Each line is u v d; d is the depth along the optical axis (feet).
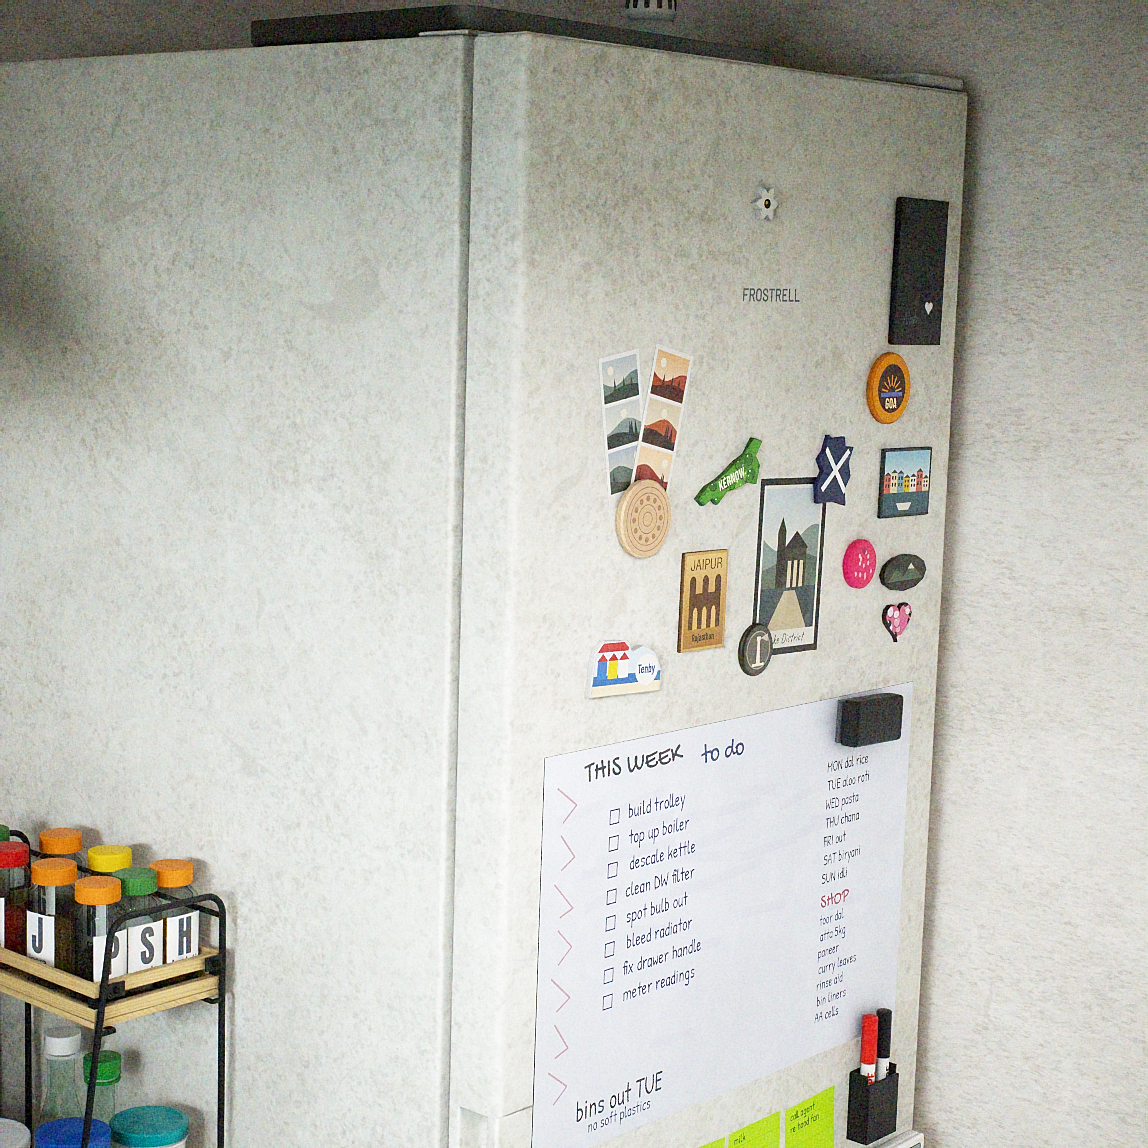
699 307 5.841
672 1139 6.177
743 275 5.965
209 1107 6.392
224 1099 6.252
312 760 5.966
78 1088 6.816
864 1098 6.787
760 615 6.198
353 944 5.920
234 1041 6.290
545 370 5.423
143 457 6.338
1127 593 6.643
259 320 5.956
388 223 5.599
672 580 5.889
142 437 6.333
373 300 5.658
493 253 5.369
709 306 5.872
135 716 6.466
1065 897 6.871
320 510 5.859
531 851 5.590
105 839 6.614
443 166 5.455
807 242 6.163
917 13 6.951
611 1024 5.908
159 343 6.246
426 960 5.737
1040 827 6.908
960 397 6.966
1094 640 6.729
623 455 5.677
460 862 5.623
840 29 7.145
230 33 7.719
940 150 6.606
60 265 6.520
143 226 6.249
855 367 6.407
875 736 6.560
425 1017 5.758
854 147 6.278
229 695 6.174
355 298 5.702
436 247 5.494
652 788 5.923
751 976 6.365
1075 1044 6.891
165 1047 6.506
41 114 6.519
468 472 5.487
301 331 5.849
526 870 5.584
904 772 6.850
